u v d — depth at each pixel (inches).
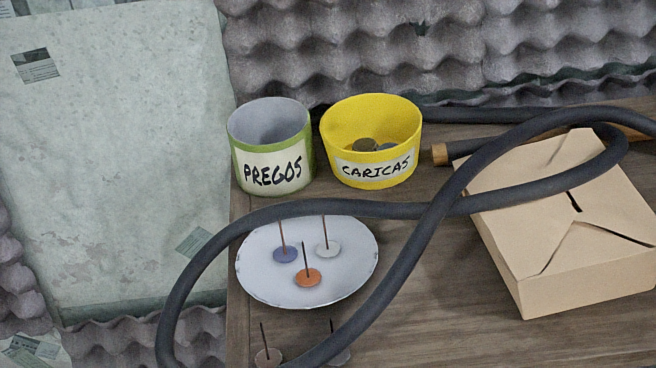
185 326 52.89
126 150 47.04
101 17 42.56
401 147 39.59
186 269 38.55
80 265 51.49
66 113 45.54
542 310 34.22
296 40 41.95
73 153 46.98
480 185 36.43
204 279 52.59
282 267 37.73
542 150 37.68
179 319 52.85
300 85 43.40
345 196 40.80
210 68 44.44
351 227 38.61
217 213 49.78
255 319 35.92
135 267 51.79
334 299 35.55
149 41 43.42
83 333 53.37
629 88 45.17
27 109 45.29
